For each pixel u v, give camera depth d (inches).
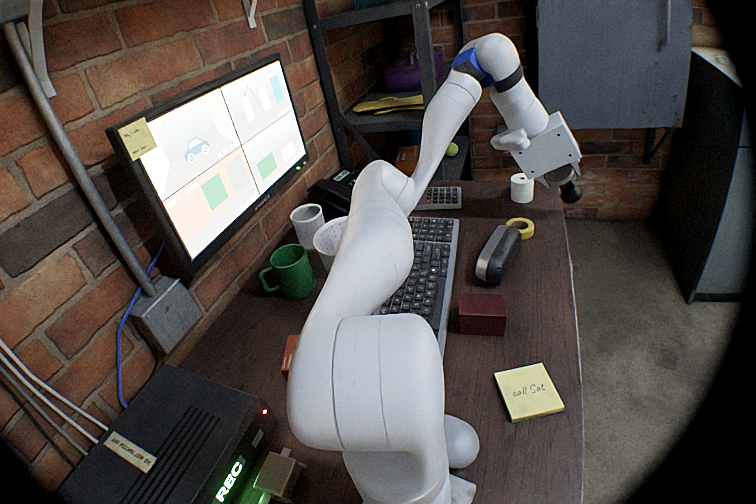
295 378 9.06
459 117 24.48
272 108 32.42
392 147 74.16
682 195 54.45
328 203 39.98
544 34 51.15
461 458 16.74
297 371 9.14
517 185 34.90
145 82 24.58
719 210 41.54
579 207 73.34
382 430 8.30
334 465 18.75
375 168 23.43
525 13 58.96
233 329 29.42
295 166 36.06
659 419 37.82
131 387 23.77
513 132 27.19
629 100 50.77
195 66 28.56
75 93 20.23
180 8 26.84
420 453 8.58
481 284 27.78
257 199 30.86
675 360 43.50
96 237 21.78
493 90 26.48
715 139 42.56
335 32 50.26
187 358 27.64
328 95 47.21
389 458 10.59
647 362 44.86
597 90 52.05
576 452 16.26
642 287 55.61
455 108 24.22
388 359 8.68
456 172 61.53
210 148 25.98
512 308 25.15
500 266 26.13
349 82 54.78
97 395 21.48
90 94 21.08
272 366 25.46
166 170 22.68
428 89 41.73
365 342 9.16
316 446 9.00
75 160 19.41
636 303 53.44
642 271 58.35
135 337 24.23
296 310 29.78
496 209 35.63
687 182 52.51
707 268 45.28
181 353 27.88
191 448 18.63
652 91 48.69
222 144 27.04
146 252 25.11
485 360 22.24
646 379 42.92
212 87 25.99
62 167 19.78
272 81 32.31
